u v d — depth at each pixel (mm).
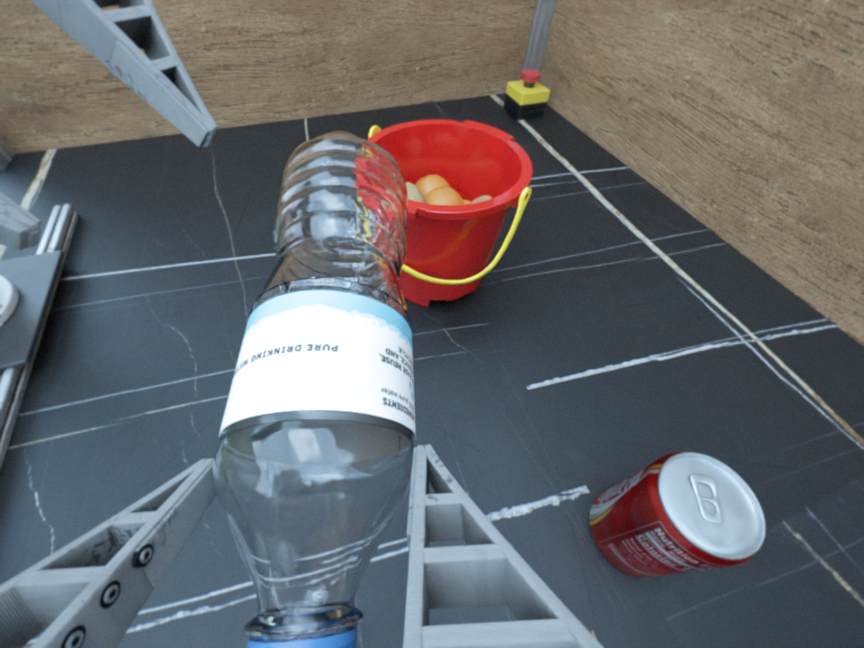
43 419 363
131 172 631
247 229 550
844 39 404
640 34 615
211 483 109
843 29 403
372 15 691
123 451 347
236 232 545
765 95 482
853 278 449
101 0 123
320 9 657
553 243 557
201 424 366
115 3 128
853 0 391
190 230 544
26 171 622
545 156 718
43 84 601
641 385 411
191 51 637
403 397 114
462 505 87
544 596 65
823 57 423
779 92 468
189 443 354
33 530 305
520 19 788
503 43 812
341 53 718
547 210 608
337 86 758
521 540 314
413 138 426
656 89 614
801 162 466
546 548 311
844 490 349
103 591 74
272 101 736
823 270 474
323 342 106
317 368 101
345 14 675
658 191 656
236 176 636
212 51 647
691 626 283
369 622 277
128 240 526
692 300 495
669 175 633
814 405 404
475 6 740
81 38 114
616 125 706
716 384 416
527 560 305
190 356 413
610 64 683
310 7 650
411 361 131
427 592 76
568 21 746
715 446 371
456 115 814
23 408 369
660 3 572
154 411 372
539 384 407
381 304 123
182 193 600
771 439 378
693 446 370
